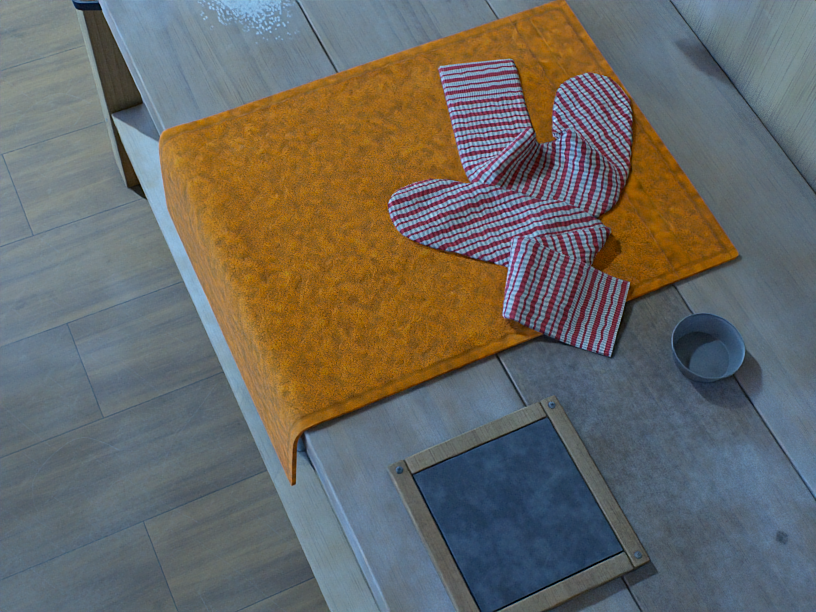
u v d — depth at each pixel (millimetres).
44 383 1922
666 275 1050
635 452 970
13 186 2102
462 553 909
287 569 1797
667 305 1040
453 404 981
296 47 1157
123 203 2099
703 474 964
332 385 978
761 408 996
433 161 1095
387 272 1034
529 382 995
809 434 987
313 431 962
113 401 1914
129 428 1893
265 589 1780
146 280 2026
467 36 1172
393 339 1002
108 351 1956
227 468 1870
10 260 2029
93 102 2203
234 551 1805
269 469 1647
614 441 973
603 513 933
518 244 1025
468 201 1065
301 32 1167
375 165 1089
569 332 1013
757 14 1094
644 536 935
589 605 906
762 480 964
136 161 1884
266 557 1804
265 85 1132
